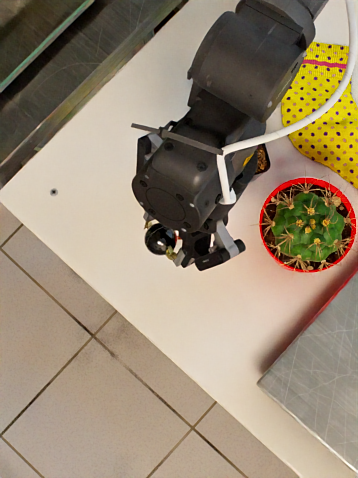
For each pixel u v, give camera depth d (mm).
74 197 918
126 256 902
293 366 839
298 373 837
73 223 912
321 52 949
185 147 524
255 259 899
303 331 847
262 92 498
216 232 674
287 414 861
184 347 879
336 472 847
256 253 901
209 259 691
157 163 525
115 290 895
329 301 854
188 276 896
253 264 898
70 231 911
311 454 851
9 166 952
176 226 572
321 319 849
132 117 939
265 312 886
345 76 510
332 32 958
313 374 836
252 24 508
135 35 974
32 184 923
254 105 506
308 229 787
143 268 899
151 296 892
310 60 946
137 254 903
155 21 992
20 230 1838
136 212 913
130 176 922
